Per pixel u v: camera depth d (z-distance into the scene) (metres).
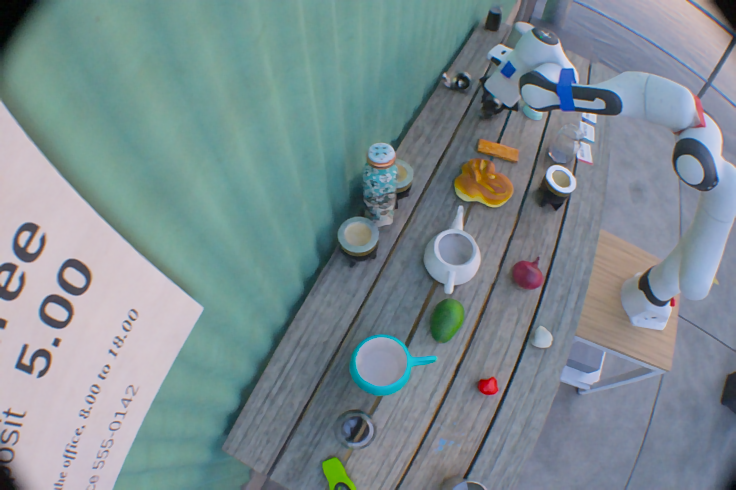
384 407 0.792
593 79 1.252
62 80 0.185
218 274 0.542
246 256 0.588
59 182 0.193
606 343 0.981
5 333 0.172
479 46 1.287
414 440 0.762
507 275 0.914
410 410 0.789
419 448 0.761
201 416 0.664
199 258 0.482
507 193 0.960
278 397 0.797
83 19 0.162
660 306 0.909
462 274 0.845
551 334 0.853
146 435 0.463
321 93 0.581
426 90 1.165
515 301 0.888
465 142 1.078
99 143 0.253
